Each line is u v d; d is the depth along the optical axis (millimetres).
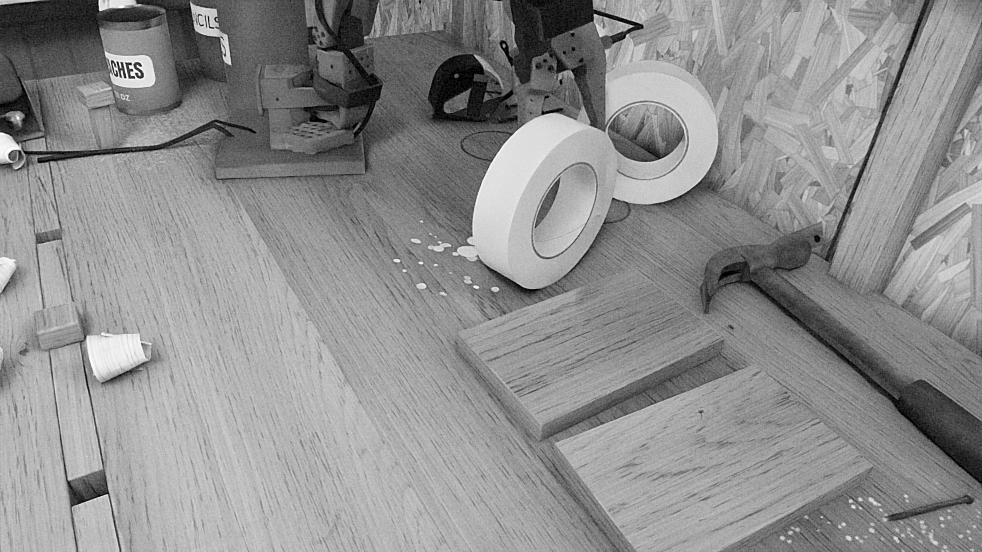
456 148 786
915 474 438
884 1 554
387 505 397
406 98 900
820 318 537
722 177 752
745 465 415
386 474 415
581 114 666
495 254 524
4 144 674
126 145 746
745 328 551
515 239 512
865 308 583
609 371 476
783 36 643
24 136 739
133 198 656
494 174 506
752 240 663
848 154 618
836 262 613
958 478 436
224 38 781
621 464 410
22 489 387
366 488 406
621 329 514
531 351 488
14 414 432
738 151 725
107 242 594
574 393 457
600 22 855
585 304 536
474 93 825
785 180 683
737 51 692
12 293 529
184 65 955
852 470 416
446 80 808
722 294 587
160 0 1312
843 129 616
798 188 673
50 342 478
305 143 710
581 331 509
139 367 471
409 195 692
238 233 618
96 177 685
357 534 381
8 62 794
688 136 656
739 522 381
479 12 1067
